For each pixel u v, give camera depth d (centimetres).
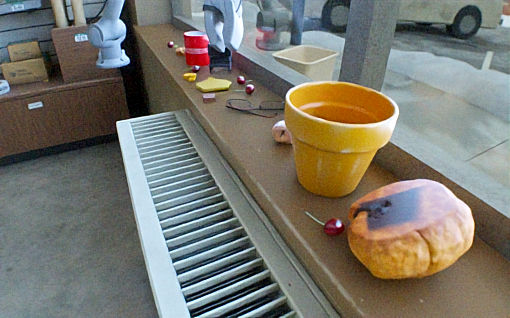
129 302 95.6
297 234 35.1
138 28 147.5
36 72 155.7
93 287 99.4
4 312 86.9
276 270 39.8
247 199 52.2
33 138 156.6
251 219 47.8
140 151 66.0
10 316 86.1
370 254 27.1
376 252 26.7
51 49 181.8
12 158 159.9
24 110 147.8
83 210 132.3
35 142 158.1
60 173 155.4
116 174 156.3
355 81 48.6
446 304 26.8
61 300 93.9
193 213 49.3
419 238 25.7
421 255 25.7
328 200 40.1
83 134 169.2
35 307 90.5
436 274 29.9
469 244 26.6
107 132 175.4
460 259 31.4
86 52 152.0
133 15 165.7
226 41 64.0
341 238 34.5
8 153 153.4
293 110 35.0
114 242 117.5
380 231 27.9
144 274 105.4
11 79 152.0
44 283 98.9
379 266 26.8
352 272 30.5
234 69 89.6
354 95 42.8
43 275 101.7
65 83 154.2
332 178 37.7
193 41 87.4
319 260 31.9
